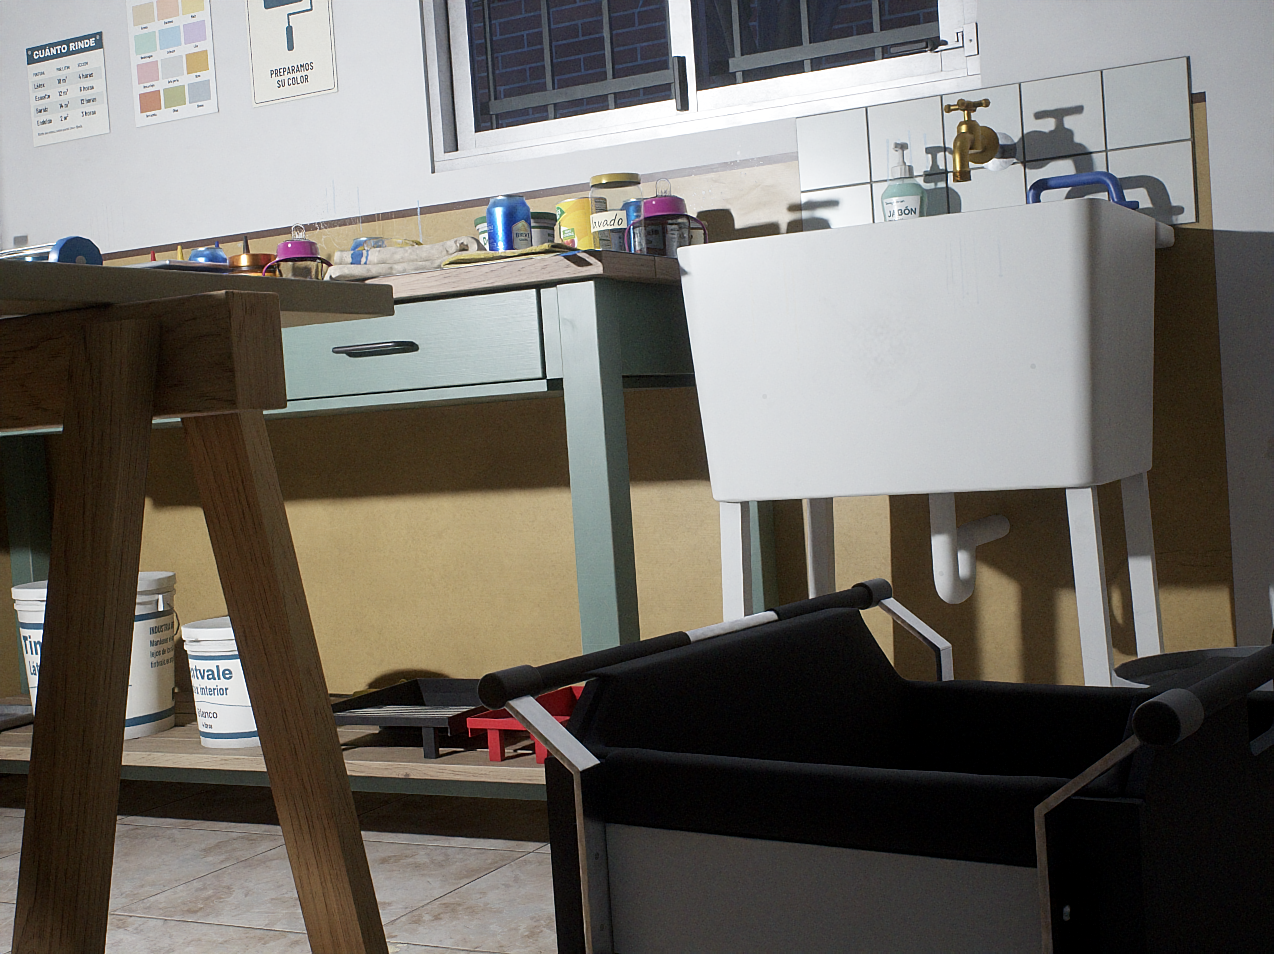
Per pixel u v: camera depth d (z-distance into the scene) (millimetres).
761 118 2722
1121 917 791
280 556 1008
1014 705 1263
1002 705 1269
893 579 2655
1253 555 2402
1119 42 2444
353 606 3152
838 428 2153
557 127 2946
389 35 3036
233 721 2637
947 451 2090
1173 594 2457
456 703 2799
